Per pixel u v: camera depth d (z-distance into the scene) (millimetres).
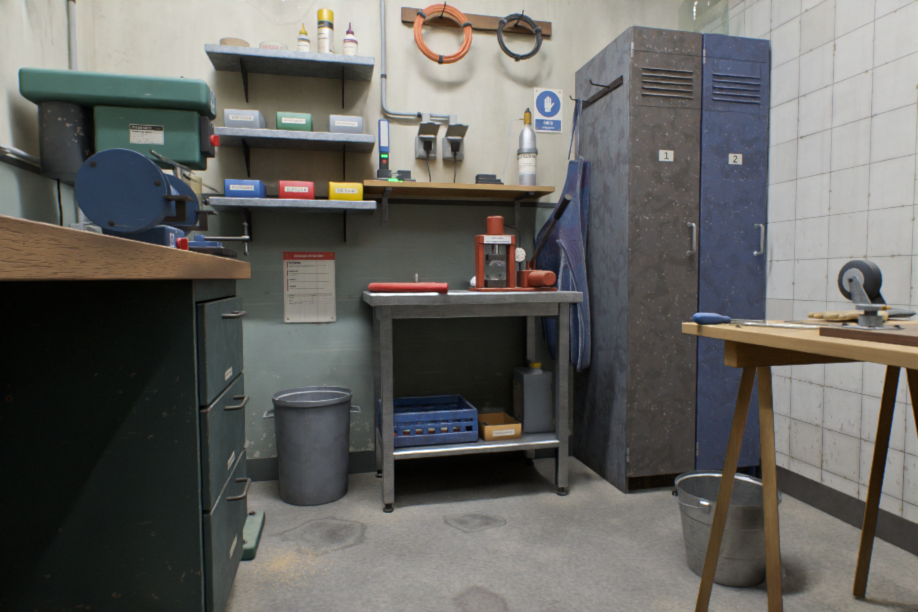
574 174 2556
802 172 2158
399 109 2483
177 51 2274
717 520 1351
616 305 2301
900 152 1786
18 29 1663
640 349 2224
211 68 2305
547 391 2348
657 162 2199
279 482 2237
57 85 1610
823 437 2085
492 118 2579
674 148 2212
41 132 1636
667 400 2263
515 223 2621
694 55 2211
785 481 2260
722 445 2331
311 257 2428
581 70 2581
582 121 2580
